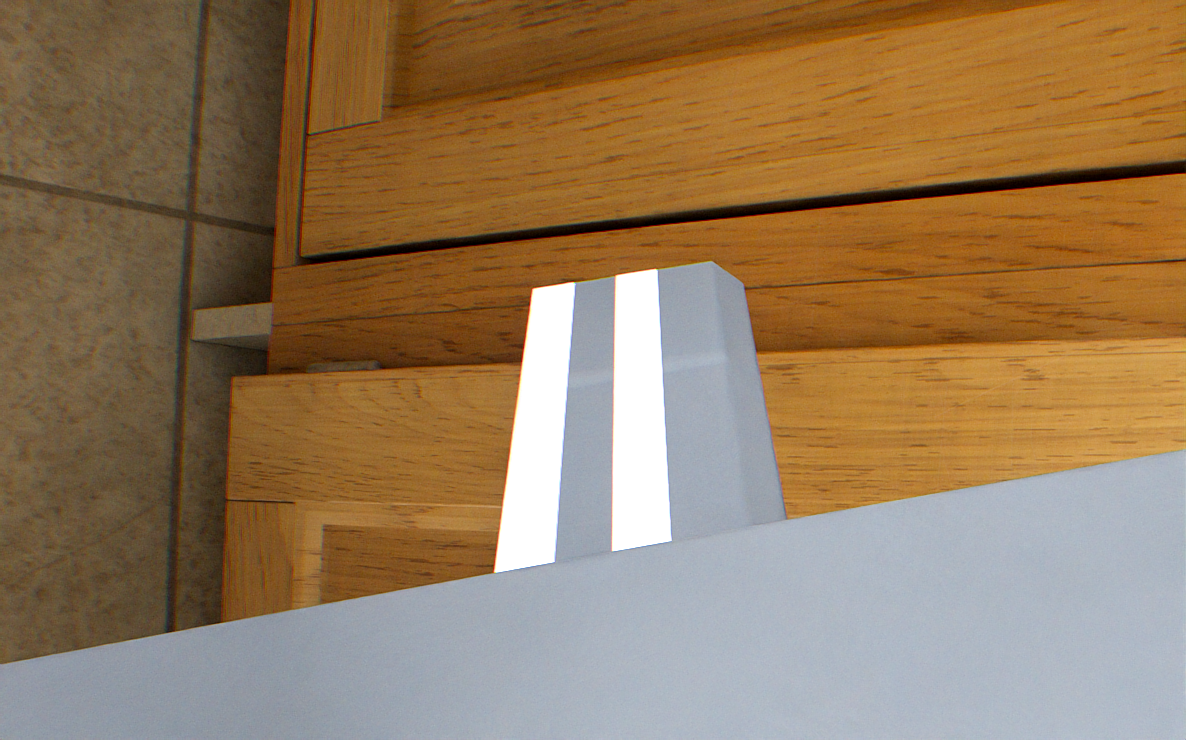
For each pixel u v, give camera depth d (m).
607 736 0.056
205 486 0.836
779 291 0.586
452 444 0.649
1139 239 0.509
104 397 0.788
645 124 0.623
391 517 0.675
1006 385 0.509
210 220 0.829
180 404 0.822
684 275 0.119
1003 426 0.510
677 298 0.115
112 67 0.779
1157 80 0.506
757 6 0.603
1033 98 0.530
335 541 0.703
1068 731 0.055
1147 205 0.507
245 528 0.727
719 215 0.616
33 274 0.755
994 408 0.512
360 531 0.694
